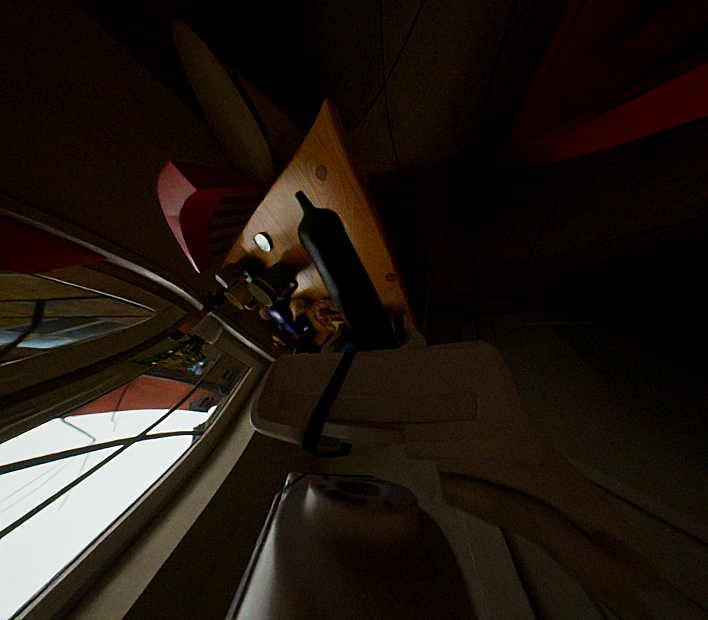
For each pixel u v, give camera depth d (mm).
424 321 709
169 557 432
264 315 563
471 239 714
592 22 284
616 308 532
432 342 1104
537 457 51
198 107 495
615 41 289
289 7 452
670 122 155
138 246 372
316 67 477
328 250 91
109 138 379
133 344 470
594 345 624
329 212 84
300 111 549
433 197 638
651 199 480
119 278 471
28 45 359
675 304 477
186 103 477
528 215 541
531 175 474
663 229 517
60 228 318
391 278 278
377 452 761
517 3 367
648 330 485
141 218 381
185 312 567
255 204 632
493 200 548
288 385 114
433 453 61
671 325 466
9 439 417
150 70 445
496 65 393
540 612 403
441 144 485
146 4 472
